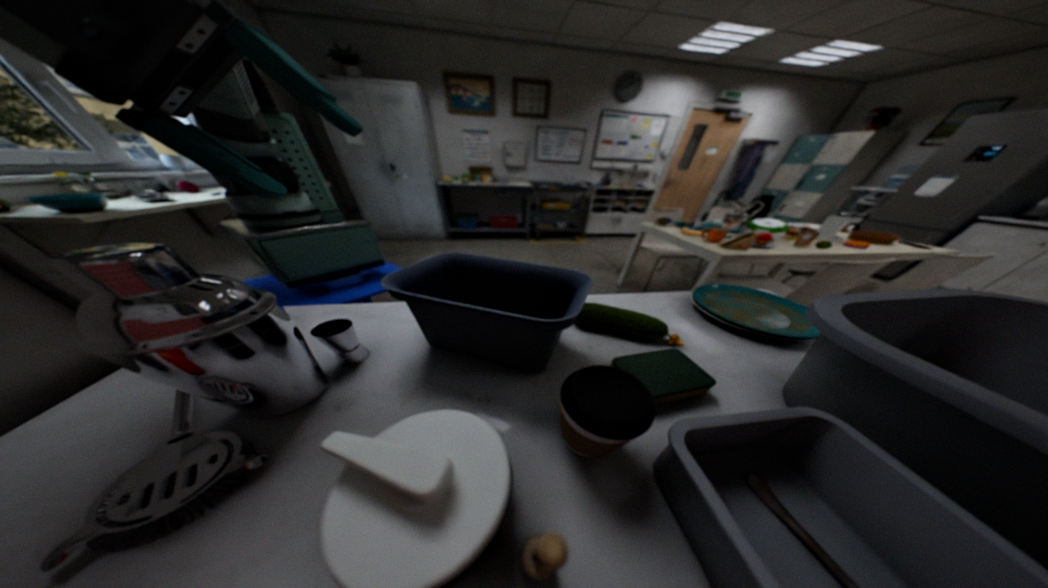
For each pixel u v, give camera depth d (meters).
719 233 1.356
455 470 0.135
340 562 0.103
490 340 0.277
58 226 1.085
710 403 0.274
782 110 3.223
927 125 2.724
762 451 0.225
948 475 0.166
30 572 0.147
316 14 2.173
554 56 2.578
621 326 0.360
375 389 0.272
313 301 0.659
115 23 0.128
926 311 0.271
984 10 1.745
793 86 3.056
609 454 0.221
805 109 3.252
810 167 3.333
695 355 0.344
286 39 2.258
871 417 0.198
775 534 0.174
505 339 0.266
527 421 0.246
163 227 1.434
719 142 3.386
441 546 0.108
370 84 2.208
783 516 0.181
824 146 3.210
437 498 0.119
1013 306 0.263
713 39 2.301
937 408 0.164
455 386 0.280
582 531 0.173
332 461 0.206
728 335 0.390
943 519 0.141
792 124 3.357
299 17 2.184
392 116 2.379
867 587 0.153
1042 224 1.899
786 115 3.270
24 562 0.150
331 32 2.266
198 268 1.593
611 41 2.413
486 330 0.265
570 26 2.183
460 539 0.110
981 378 0.285
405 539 0.110
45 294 0.257
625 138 3.184
